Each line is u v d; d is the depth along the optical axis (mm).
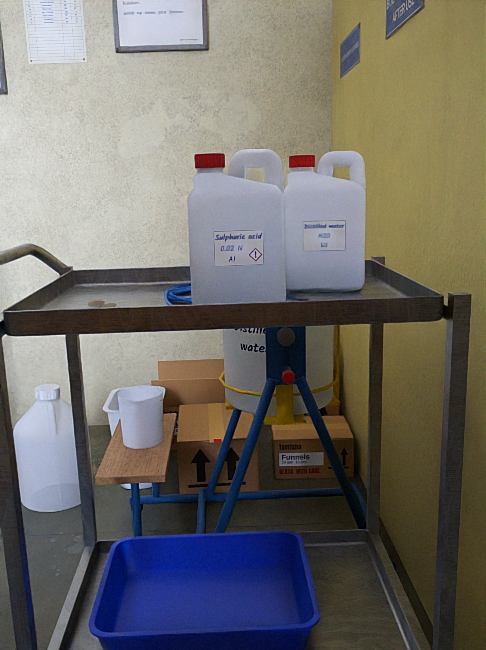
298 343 1407
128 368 2539
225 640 997
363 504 1772
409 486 1509
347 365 2222
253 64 2300
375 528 1328
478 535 1099
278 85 2318
